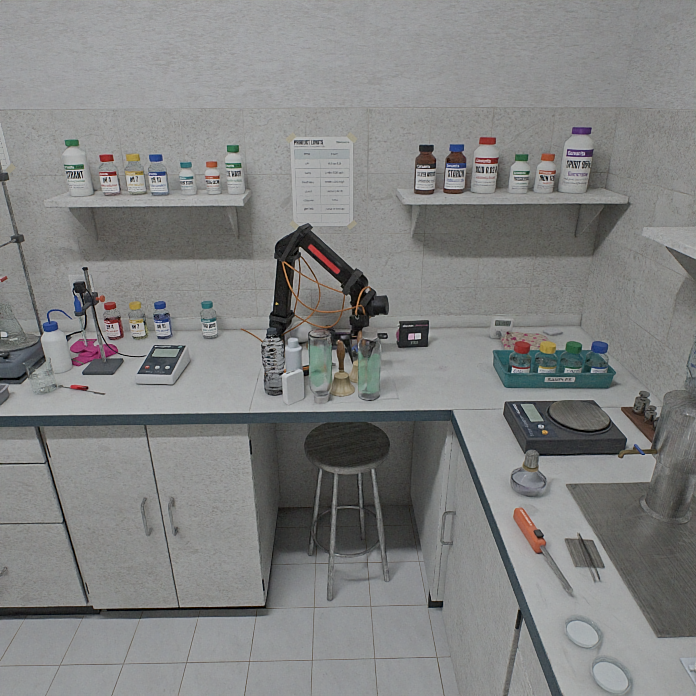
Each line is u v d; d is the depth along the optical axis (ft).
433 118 5.912
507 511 3.822
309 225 5.577
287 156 6.041
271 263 6.546
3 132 5.868
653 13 5.264
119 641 6.100
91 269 6.525
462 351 6.246
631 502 3.872
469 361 6.008
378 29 5.551
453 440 5.347
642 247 5.512
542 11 5.516
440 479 5.652
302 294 6.718
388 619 6.356
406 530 7.672
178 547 5.809
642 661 2.793
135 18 5.460
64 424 5.044
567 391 5.386
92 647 6.032
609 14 5.540
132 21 5.470
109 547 5.788
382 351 6.252
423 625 6.282
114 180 5.719
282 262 5.524
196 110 5.824
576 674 2.733
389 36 5.580
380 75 5.729
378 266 6.592
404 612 6.443
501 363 5.889
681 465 3.467
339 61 5.665
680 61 4.867
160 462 5.345
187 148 5.982
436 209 6.323
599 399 5.241
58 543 5.750
